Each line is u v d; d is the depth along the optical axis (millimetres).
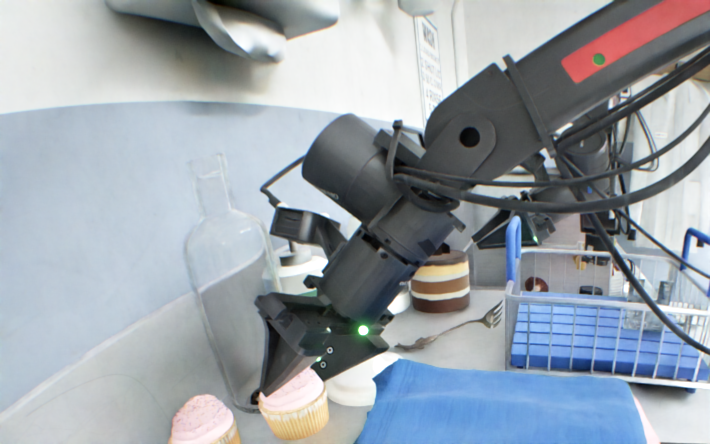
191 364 369
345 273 280
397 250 270
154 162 292
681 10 140
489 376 366
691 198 1583
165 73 266
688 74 151
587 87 184
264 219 471
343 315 312
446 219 265
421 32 881
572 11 1250
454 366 433
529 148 212
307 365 295
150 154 284
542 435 274
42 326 226
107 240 268
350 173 242
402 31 775
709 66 1223
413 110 934
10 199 177
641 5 144
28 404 210
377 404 340
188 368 366
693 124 140
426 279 539
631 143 1576
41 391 219
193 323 364
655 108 1382
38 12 134
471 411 313
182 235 349
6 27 120
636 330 412
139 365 307
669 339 391
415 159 237
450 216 266
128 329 294
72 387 245
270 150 450
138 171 278
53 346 238
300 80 469
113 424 286
